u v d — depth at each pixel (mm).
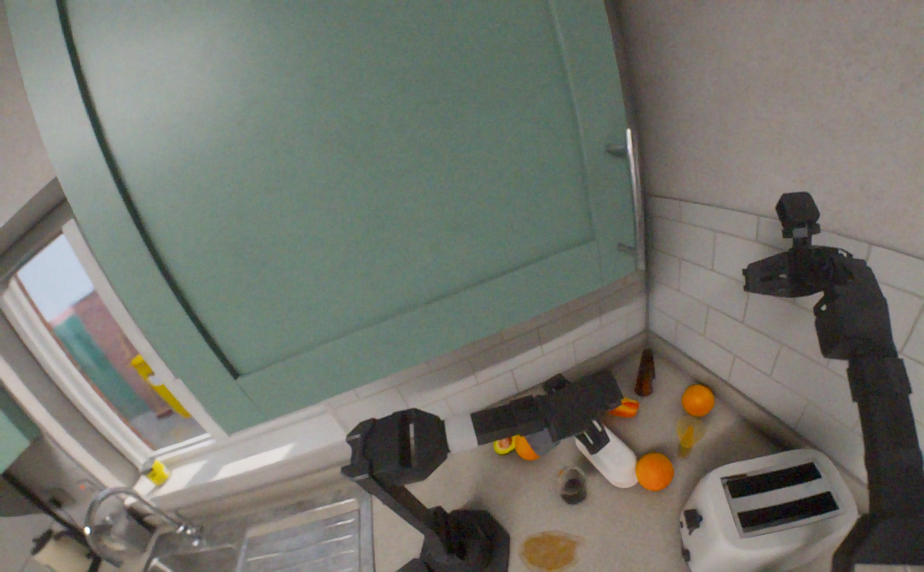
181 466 708
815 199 341
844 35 202
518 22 245
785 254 316
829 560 278
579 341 850
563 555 487
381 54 225
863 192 265
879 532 93
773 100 341
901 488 100
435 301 326
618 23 544
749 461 377
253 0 169
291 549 584
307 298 287
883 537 90
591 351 883
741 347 581
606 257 373
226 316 264
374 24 212
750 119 394
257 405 302
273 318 282
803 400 441
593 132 305
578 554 481
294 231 260
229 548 594
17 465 379
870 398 146
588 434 454
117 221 186
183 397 671
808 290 280
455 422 369
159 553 545
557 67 273
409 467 327
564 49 261
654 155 650
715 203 541
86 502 519
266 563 550
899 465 109
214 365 269
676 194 636
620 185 340
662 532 464
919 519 80
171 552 553
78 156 150
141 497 498
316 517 667
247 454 725
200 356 260
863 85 211
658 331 881
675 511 490
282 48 196
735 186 480
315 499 718
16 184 257
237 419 300
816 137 303
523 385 847
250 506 714
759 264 333
